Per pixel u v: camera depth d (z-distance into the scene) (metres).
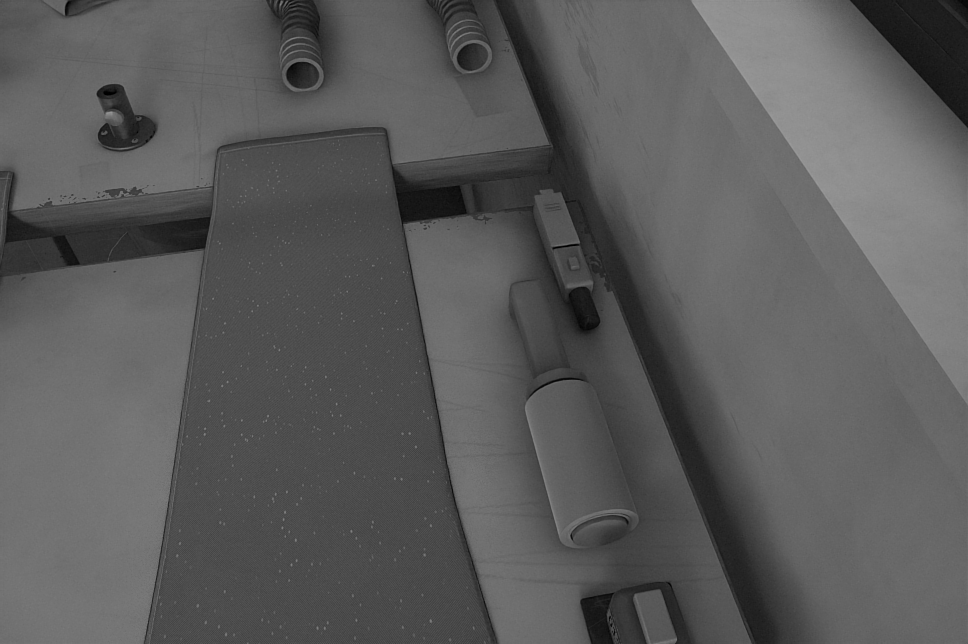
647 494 0.575
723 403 0.583
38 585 0.534
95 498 0.574
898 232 0.400
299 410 0.614
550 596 0.529
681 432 0.678
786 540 0.517
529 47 1.018
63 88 0.886
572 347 0.659
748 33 0.514
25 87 0.888
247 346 0.654
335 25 0.966
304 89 0.881
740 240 0.519
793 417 0.484
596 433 0.549
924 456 0.368
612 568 0.541
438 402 0.625
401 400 0.622
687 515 0.565
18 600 0.527
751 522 0.565
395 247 0.726
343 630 0.510
